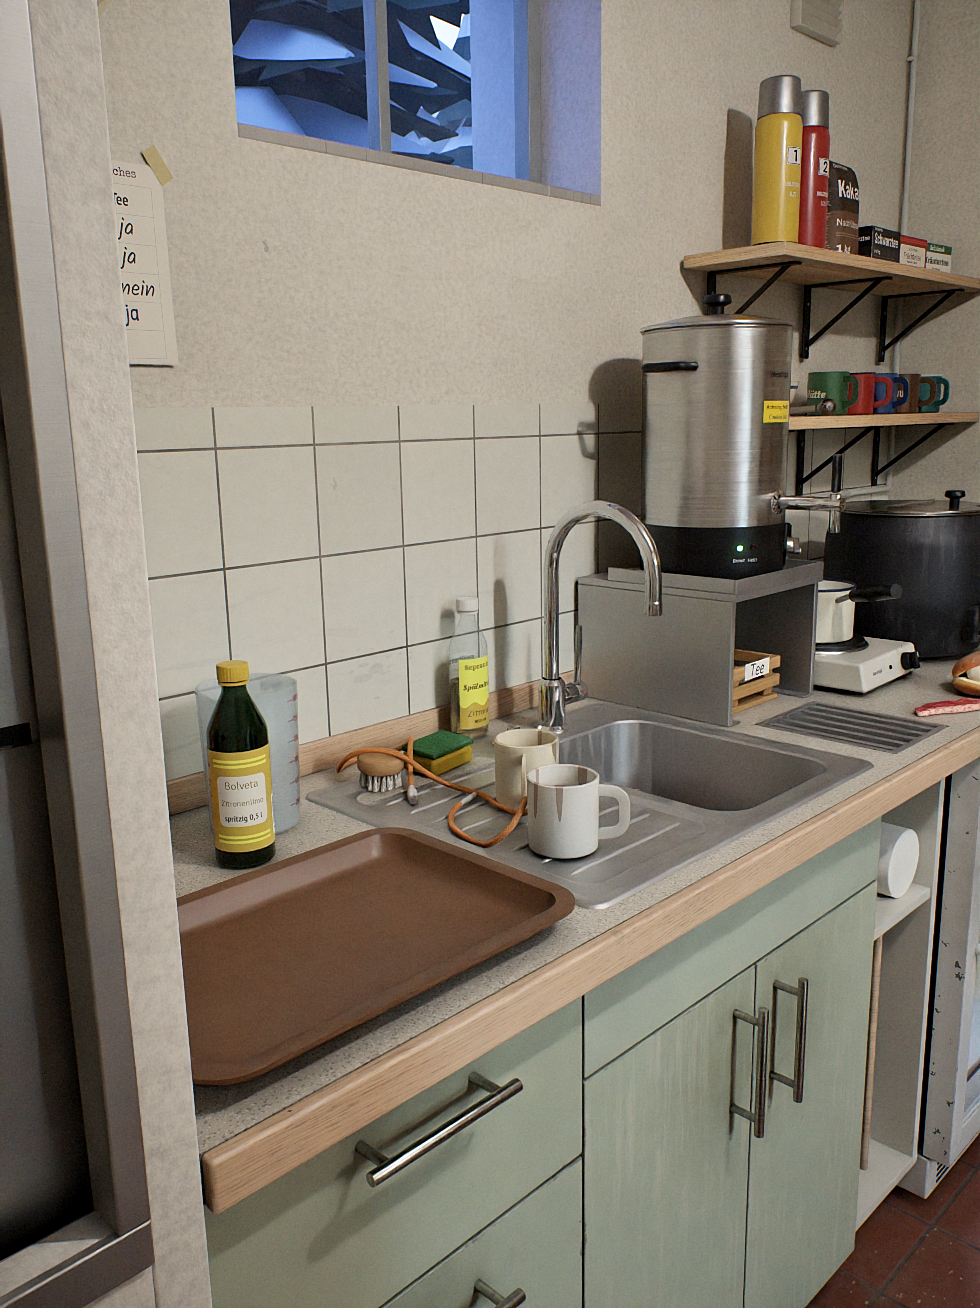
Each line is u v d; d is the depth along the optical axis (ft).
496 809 4.447
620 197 5.954
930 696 5.997
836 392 7.056
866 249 7.034
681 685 5.648
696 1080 4.079
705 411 5.381
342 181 4.647
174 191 4.113
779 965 4.438
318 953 3.222
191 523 4.318
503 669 5.752
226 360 4.369
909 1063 5.979
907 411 7.854
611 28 5.715
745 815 4.265
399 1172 2.975
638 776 5.657
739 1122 4.377
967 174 7.940
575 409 5.876
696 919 3.638
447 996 2.991
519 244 5.452
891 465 8.394
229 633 4.514
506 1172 3.319
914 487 8.603
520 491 5.656
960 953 5.741
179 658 4.363
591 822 3.918
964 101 7.872
